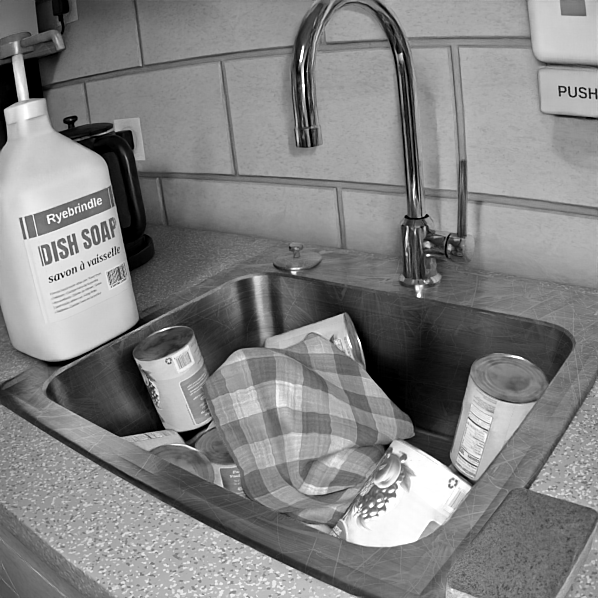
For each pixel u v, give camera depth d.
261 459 0.656
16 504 0.495
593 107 0.593
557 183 0.750
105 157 0.954
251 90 0.994
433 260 0.807
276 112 0.981
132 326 0.786
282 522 0.453
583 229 0.750
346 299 0.852
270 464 0.662
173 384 0.757
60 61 1.278
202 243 1.088
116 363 0.773
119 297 0.762
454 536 0.417
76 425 0.600
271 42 0.935
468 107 0.788
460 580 0.343
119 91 1.191
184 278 0.944
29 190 0.653
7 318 0.752
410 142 0.754
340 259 0.935
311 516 0.584
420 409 0.830
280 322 0.936
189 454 0.649
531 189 0.776
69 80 1.285
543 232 0.787
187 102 1.090
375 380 0.862
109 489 0.509
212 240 1.097
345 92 0.892
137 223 0.941
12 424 0.615
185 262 1.009
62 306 0.703
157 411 0.795
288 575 0.407
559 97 0.613
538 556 0.348
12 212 0.656
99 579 0.413
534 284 0.778
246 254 1.009
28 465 0.547
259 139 1.022
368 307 0.834
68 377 0.722
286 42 0.919
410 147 0.757
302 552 0.421
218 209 1.138
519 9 0.690
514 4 0.691
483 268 0.862
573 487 0.443
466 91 0.781
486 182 0.813
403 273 0.826
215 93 1.043
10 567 0.763
